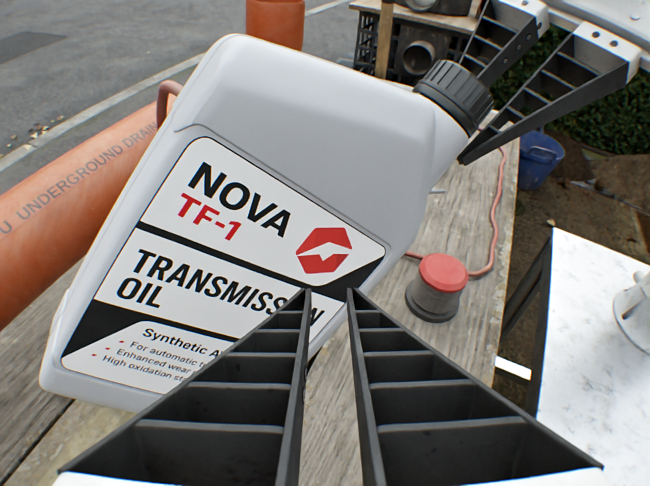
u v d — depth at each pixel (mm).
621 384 515
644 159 2012
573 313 613
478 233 681
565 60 198
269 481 74
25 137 2052
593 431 462
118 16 4141
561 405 491
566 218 1849
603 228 1825
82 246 402
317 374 467
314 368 473
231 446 71
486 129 214
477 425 69
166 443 71
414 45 1311
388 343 115
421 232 670
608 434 458
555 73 213
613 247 1722
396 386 85
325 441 408
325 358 484
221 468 73
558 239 752
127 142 447
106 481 55
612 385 514
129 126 464
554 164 1811
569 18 205
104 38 3474
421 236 663
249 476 73
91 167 407
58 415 398
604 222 1864
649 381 518
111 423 398
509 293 1465
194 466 73
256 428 71
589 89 189
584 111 2414
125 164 437
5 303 325
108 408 409
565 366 537
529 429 69
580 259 713
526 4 216
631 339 572
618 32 184
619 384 515
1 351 439
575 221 1843
